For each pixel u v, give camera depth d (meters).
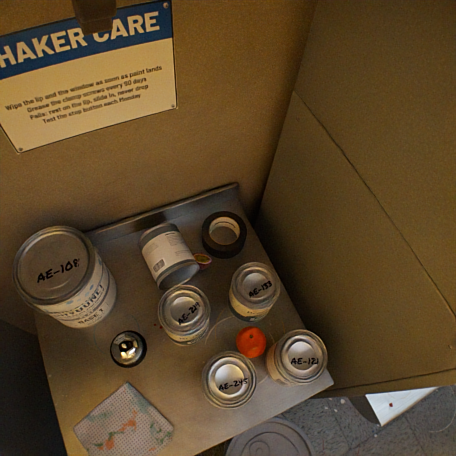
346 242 0.631
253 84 0.654
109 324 0.768
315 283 0.814
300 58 0.644
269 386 0.732
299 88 0.602
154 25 0.466
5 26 0.375
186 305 0.686
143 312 0.789
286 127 0.695
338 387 0.882
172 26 0.479
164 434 0.657
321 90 0.546
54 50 0.431
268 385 0.733
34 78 0.451
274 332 0.791
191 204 0.892
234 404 0.600
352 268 0.640
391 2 0.359
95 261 0.638
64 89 0.488
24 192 0.627
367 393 0.736
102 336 0.754
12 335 1.055
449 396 1.461
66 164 0.619
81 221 0.787
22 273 0.613
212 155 0.793
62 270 0.623
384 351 0.622
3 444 0.750
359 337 0.696
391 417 0.949
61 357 0.722
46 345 0.731
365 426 1.383
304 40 0.608
